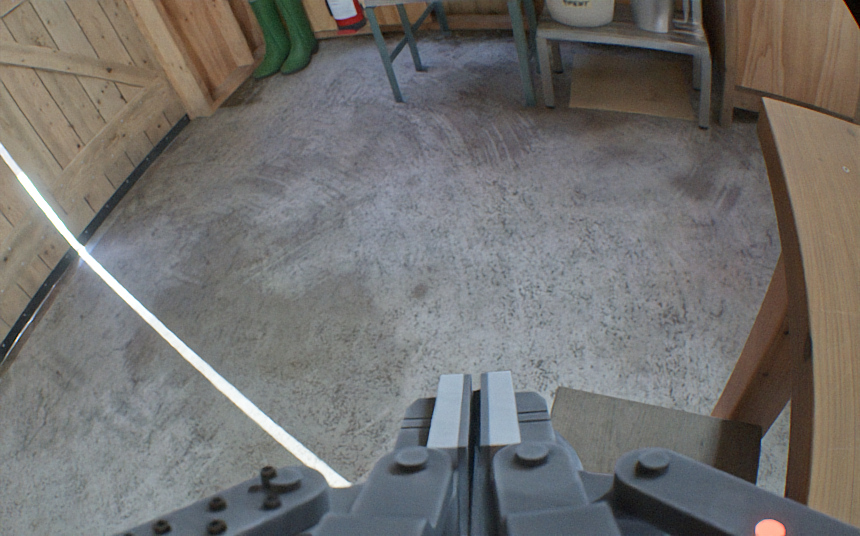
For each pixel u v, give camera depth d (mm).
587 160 1370
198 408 1291
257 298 1452
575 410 531
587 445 503
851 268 199
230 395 1284
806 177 246
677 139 1307
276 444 1162
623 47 1675
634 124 1400
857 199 218
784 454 735
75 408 1436
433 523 65
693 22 1180
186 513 75
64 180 1796
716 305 980
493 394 104
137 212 1959
